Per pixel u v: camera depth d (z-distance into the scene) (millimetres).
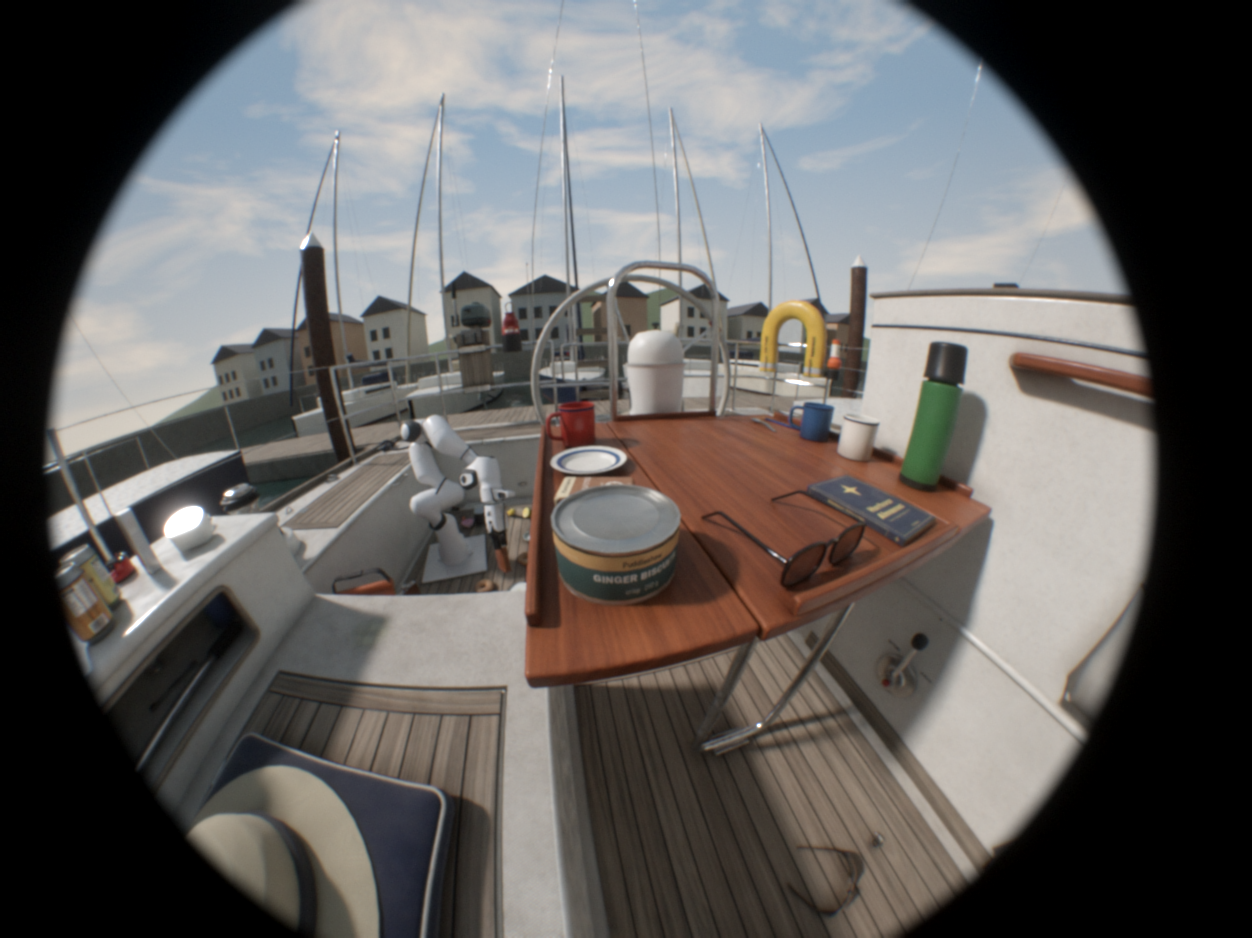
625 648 198
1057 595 161
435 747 298
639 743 605
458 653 463
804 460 530
